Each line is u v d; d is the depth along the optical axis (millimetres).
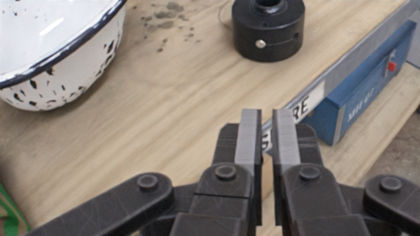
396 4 382
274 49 291
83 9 301
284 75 293
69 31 297
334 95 911
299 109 290
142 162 222
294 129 108
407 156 1294
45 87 188
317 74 298
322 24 345
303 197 76
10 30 242
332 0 376
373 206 77
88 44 204
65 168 206
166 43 310
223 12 348
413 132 1375
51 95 199
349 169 991
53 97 202
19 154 203
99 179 206
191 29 325
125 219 61
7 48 237
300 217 70
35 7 269
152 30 321
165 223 71
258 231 837
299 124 121
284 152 95
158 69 286
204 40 316
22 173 192
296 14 291
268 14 285
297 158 93
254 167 90
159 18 334
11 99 180
